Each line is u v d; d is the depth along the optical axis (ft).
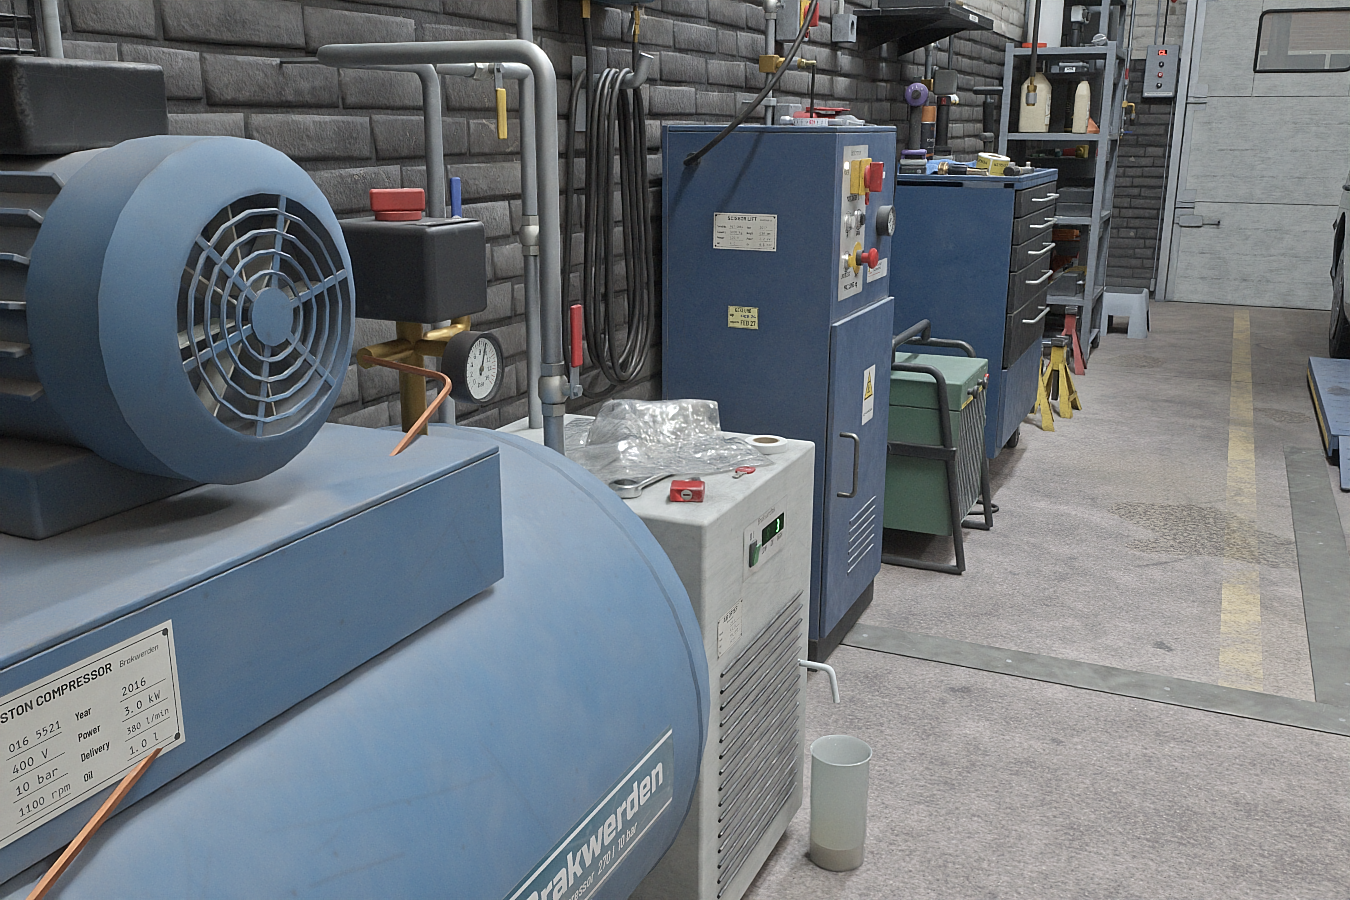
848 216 7.312
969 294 11.026
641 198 6.980
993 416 11.203
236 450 2.127
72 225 1.942
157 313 1.933
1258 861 5.865
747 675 5.072
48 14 3.571
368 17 4.991
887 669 7.913
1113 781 6.574
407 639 2.566
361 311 3.207
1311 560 9.903
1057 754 6.854
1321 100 22.638
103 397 1.954
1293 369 17.768
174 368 1.966
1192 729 7.145
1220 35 23.062
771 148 7.138
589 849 2.842
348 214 5.029
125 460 2.100
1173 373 17.438
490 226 5.984
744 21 8.665
